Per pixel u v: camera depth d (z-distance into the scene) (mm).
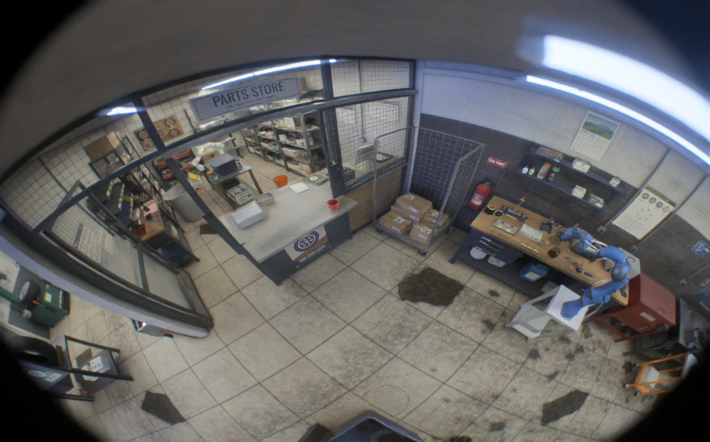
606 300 868
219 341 1731
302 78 2652
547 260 1446
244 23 202
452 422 982
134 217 2075
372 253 2678
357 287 2308
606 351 1092
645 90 52
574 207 1549
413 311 2035
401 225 2607
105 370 894
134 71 251
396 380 1443
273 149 4237
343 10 205
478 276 2298
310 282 2375
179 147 860
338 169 1838
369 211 2864
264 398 1257
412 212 2620
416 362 1581
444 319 1926
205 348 1637
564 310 1161
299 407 1209
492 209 1867
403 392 1332
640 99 314
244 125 1048
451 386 1321
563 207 1645
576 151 1248
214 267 2537
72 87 122
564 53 83
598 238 1469
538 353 1402
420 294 2194
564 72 528
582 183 1365
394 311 2052
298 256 2317
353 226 2867
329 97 1347
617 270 773
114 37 69
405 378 1453
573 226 1490
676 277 707
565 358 1246
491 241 1837
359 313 2055
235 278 2410
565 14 72
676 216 667
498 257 1890
